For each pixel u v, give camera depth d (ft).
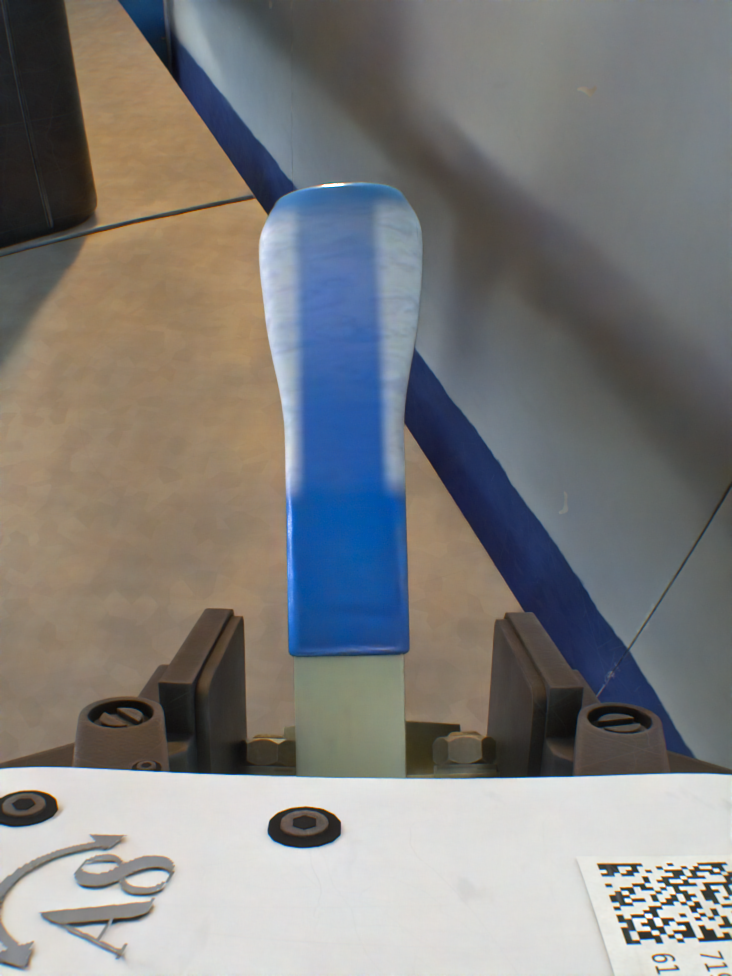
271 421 1.531
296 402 0.425
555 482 2.683
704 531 2.024
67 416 1.521
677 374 1.942
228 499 1.404
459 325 3.011
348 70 3.206
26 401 1.545
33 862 0.186
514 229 2.447
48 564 1.298
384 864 0.192
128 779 0.248
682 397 1.950
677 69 1.571
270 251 0.442
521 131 2.230
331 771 0.389
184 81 6.212
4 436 1.481
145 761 0.301
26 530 1.341
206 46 5.245
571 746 0.358
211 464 1.455
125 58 2.798
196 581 1.292
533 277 2.435
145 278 1.820
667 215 1.788
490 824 0.216
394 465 0.412
